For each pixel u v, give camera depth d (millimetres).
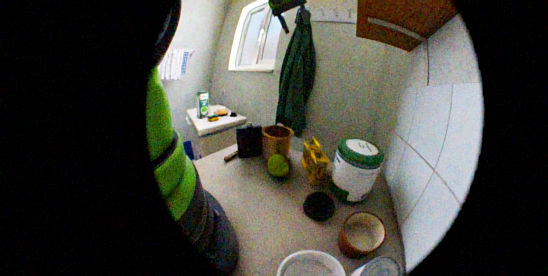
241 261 52
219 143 632
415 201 128
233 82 1079
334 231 159
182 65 613
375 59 643
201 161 212
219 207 104
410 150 222
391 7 144
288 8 223
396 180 249
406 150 244
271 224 153
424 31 142
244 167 286
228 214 129
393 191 241
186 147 848
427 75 176
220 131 651
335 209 217
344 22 661
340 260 94
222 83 1174
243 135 315
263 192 227
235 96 1083
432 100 154
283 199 225
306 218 186
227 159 277
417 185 145
